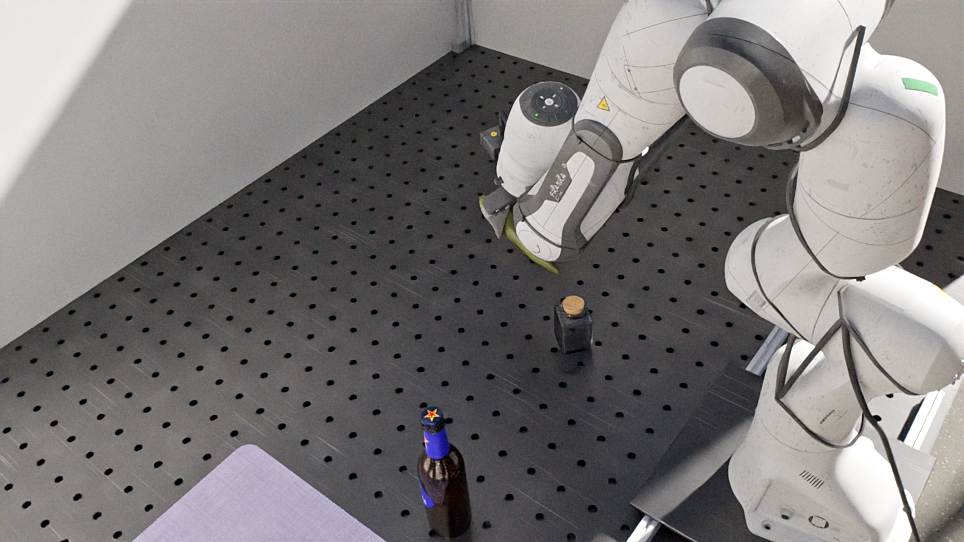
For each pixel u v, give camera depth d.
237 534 1.112
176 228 1.610
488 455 1.181
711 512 1.061
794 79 0.608
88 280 1.497
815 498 0.979
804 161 0.707
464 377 1.291
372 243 1.547
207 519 1.133
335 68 1.787
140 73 1.424
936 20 1.388
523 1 1.923
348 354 1.344
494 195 1.182
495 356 1.318
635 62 0.753
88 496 1.177
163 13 1.415
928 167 0.655
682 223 1.527
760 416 0.992
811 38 0.613
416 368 1.312
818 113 0.622
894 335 0.784
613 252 1.481
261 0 1.566
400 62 1.947
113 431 1.261
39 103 1.304
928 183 0.670
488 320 1.378
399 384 1.290
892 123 0.625
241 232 1.599
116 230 1.504
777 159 1.651
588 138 0.832
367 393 1.281
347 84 1.835
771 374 0.947
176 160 1.550
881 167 0.647
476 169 1.699
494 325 1.369
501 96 1.904
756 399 1.188
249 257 1.542
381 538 1.093
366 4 1.788
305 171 1.737
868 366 0.812
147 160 1.500
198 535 1.115
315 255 1.533
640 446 1.174
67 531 1.138
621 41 0.758
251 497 1.154
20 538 1.135
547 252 0.991
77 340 1.412
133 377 1.340
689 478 1.100
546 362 1.302
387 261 1.506
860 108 0.634
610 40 0.783
